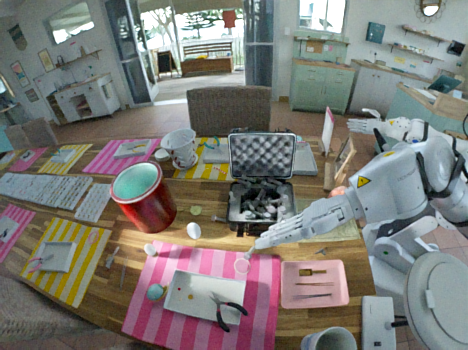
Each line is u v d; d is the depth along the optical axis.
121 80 3.071
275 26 2.239
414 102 1.202
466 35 1.421
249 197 0.686
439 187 0.189
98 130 2.992
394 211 0.215
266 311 0.438
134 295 0.473
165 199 0.588
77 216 0.689
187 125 2.691
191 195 0.748
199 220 0.664
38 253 0.533
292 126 2.500
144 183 0.670
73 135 3.042
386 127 0.658
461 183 0.198
